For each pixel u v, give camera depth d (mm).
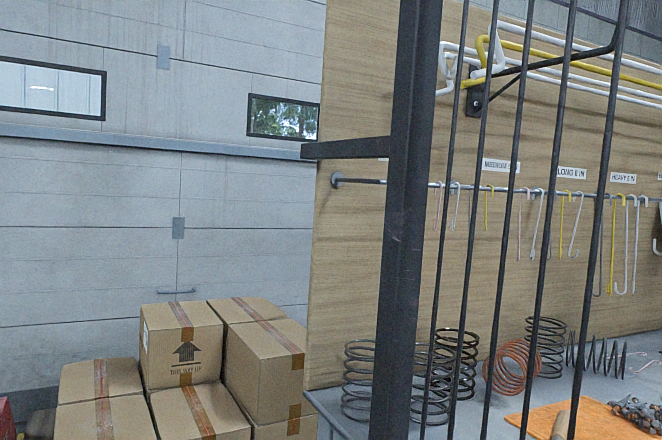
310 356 795
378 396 537
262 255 2719
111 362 2119
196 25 2465
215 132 2567
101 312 2344
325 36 756
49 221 2199
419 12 489
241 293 2681
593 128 1092
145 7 2342
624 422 756
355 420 716
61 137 2162
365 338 845
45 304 2225
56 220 2212
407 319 523
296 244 2814
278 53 2691
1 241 2118
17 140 2109
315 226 777
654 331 1308
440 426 715
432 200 886
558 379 925
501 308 1006
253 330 1933
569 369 982
